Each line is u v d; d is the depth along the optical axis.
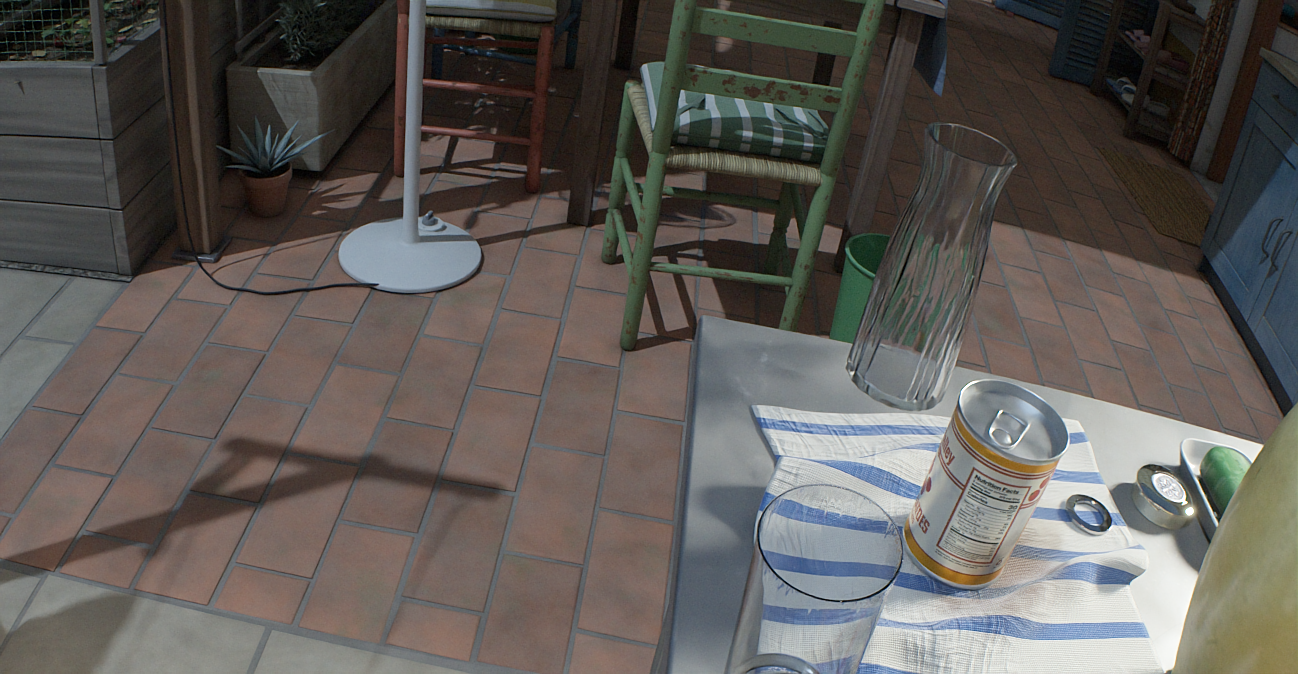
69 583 1.629
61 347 2.080
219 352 2.095
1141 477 0.694
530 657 1.601
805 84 1.749
